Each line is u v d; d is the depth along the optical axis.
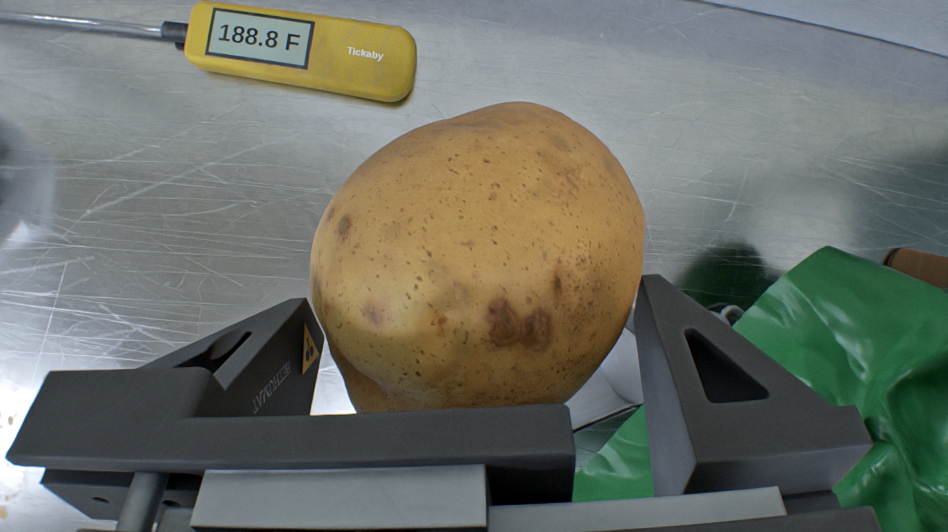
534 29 0.287
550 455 0.071
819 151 0.302
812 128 0.301
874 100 0.305
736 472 0.095
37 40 0.266
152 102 0.272
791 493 0.103
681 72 0.294
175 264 0.274
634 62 0.292
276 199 0.278
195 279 0.275
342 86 0.264
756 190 0.299
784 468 0.095
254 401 0.101
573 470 0.075
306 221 0.279
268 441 0.076
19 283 0.268
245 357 0.103
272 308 0.126
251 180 0.277
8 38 0.264
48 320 0.269
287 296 0.279
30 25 0.265
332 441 0.075
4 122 0.265
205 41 0.257
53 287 0.269
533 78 0.288
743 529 0.061
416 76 0.282
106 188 0.271
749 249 0.299
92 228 0.270
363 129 0.281
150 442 0.077
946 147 0.310
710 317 0.114
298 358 0.124
